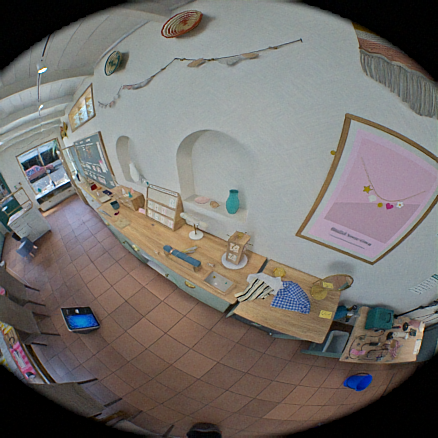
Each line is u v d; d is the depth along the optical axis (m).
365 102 0.187
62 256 1.827
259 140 0.528
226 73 0.350
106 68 0.420
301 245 0.759
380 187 0.334
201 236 1.158
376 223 0.411
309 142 0.423
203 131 0.717
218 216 1.005
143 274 1.756
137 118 0.771
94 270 1.714
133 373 0.602
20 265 1.392
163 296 1.519
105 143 1.246
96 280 1.584
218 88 0.424
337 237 0.577
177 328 1.191
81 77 0.492
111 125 0.976
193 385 0.569
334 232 0.574
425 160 0.140
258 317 0.650
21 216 1.518
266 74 0.294
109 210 1.481
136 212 1.442
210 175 0.985
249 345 1.011
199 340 1.082
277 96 0.352
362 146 0.300
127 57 0.358
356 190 0.409
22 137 1.321
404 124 0.136
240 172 0.843
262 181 0.656
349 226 0.508
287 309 0.670
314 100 0.295
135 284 1.621
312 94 0.280
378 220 0.399
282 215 0.714
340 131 0.324
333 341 0.765
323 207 0.543
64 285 1.392
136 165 1.425
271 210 0.734
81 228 2.446
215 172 0.944
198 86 0.448
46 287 1.257
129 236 1.166
